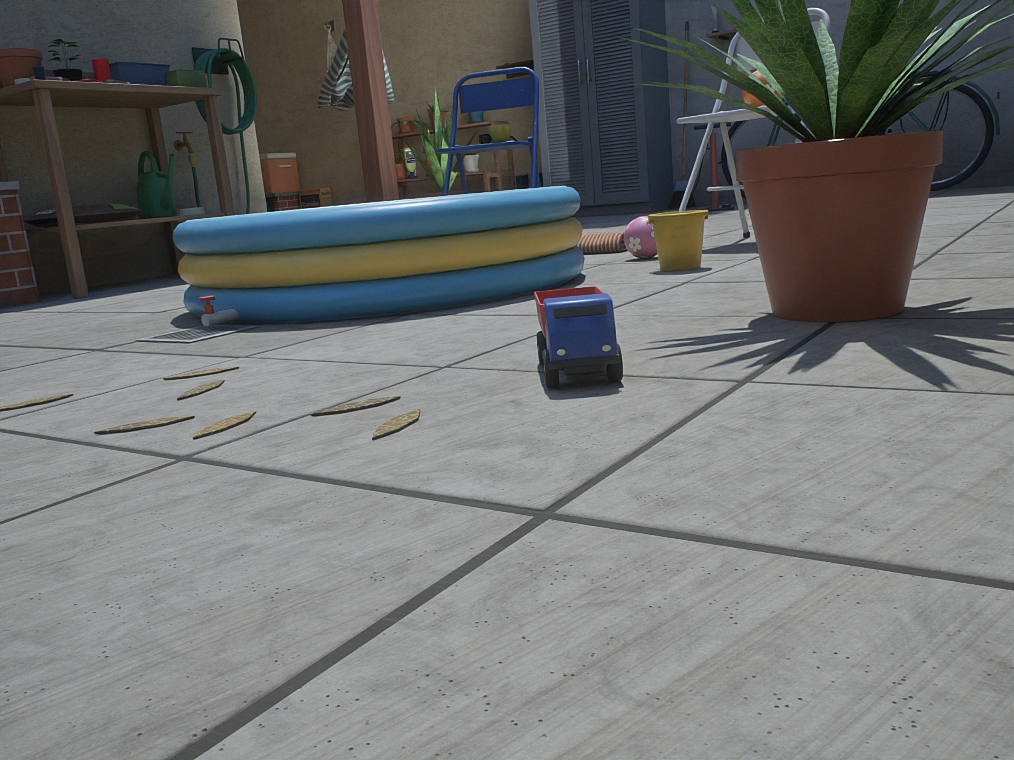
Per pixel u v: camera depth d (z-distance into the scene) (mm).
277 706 504
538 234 2253
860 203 1424
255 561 712
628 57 6307
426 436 1031
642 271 2590
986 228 2943
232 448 1056
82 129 3947
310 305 2087
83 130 3951
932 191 5786
